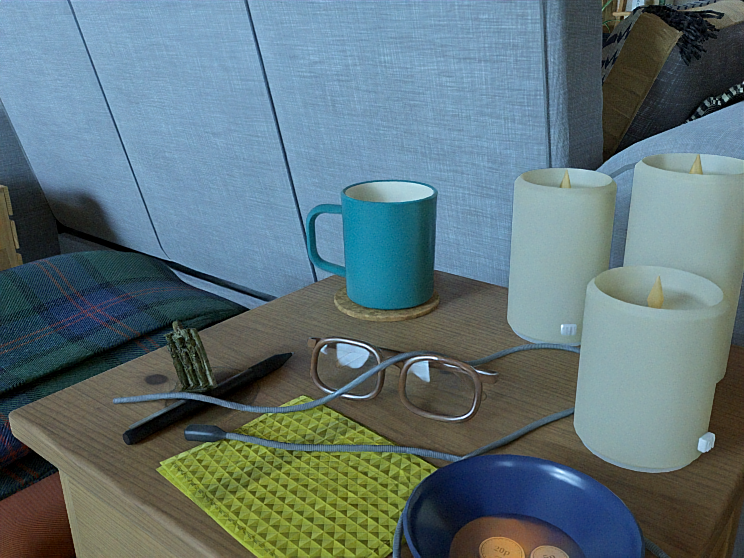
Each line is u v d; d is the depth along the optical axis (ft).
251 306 4.310
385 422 1.502
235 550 1.157
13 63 4.642
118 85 3.992
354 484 1.298
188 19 3.326
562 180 1.770
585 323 1.342
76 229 5.484
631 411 1.285
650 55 2.836
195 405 1.537
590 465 1.351
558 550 1.108
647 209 1.505
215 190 3.926
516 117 2.493
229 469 1.344
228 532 1.187
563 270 1.727
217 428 1.424
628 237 1.593
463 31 2.450
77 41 4.037
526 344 1.830
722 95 2.932
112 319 2.624
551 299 1.761
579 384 1.390
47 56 4.321
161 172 4.180
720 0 3.617
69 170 4.945
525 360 1.749
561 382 1.645
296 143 3.311
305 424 1.486
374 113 2.903
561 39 2.298
